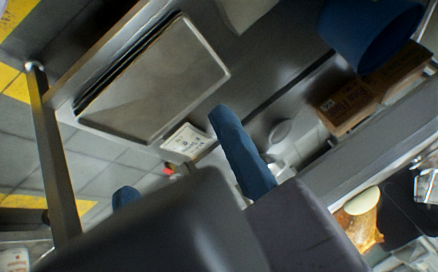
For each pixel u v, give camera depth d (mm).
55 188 505
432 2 1316
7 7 620
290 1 790
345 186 265
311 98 1434
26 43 701
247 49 860
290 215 89
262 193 111
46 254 1347
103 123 726
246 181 120
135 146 954
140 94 712
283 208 92
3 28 649
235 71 917
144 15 592
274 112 1330
